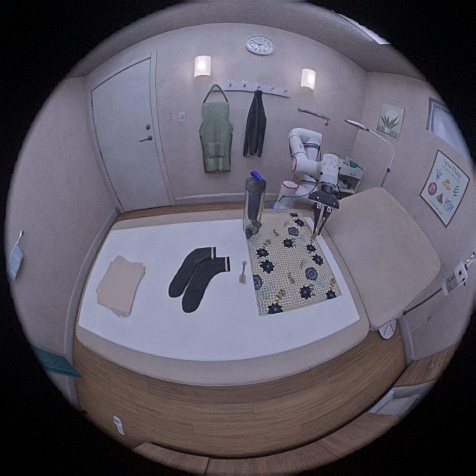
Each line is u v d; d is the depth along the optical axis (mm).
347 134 1199
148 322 302
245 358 271
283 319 347
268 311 362
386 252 407
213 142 1223
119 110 661
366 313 332
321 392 465
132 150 1100
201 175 1564
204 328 321
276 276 441
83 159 718
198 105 941
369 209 563
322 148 1396
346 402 315
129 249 473
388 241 424
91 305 270
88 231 1016
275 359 268
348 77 548
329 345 279
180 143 1219
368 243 476
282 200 866
